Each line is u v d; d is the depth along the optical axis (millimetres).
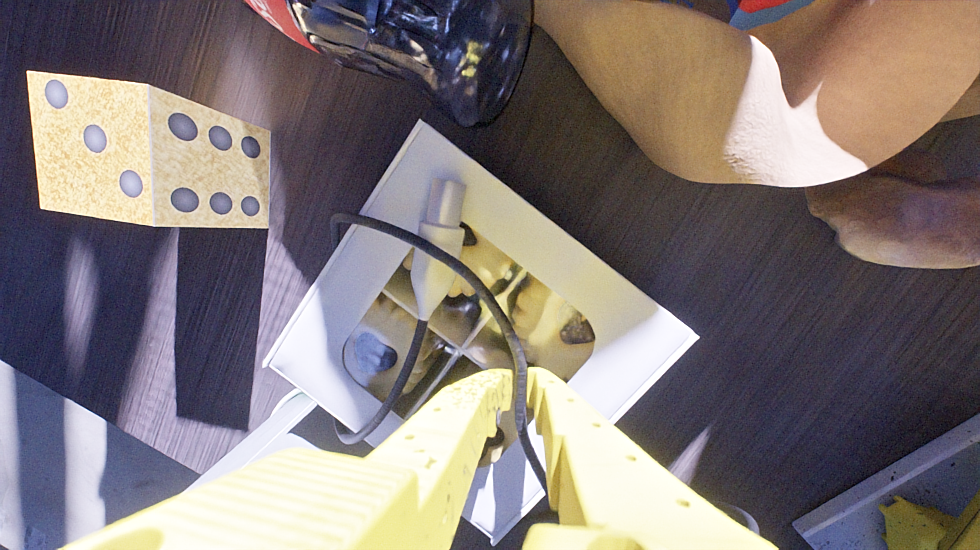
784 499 154
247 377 179
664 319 96
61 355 192
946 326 135
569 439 55
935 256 94
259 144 151
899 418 143
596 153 140
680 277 144
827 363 143
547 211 147
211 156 130
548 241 96
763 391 148
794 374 145
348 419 114
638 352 98
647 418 156
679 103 89
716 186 137
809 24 101
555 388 75
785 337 143
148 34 156
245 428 185
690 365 150
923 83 73
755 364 146
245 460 123
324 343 110
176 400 187
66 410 1044
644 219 142
